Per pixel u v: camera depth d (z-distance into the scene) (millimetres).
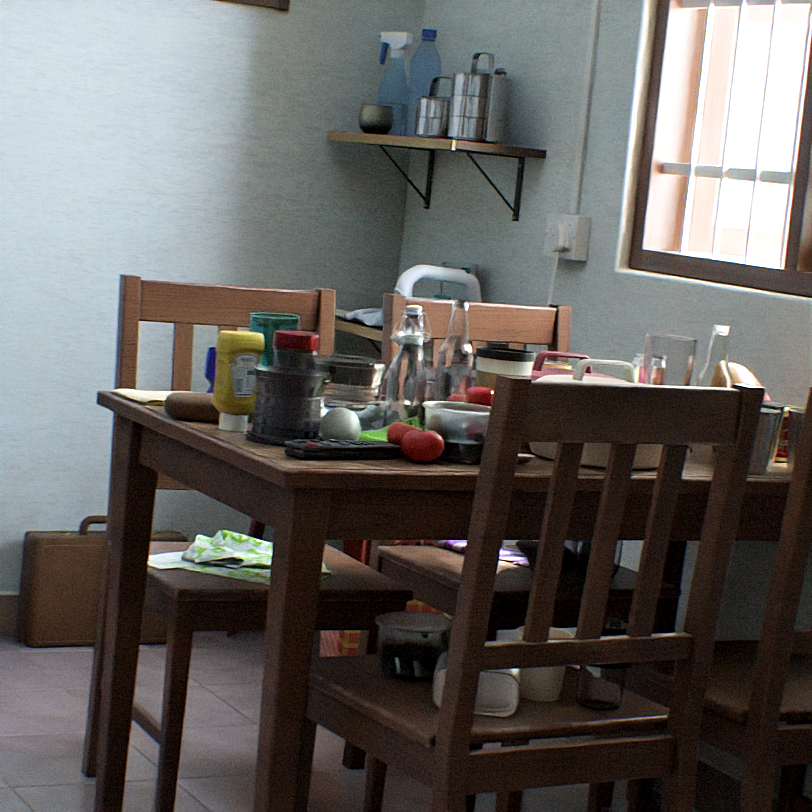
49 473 4720
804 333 3684
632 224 4231
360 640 3929
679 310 4024
